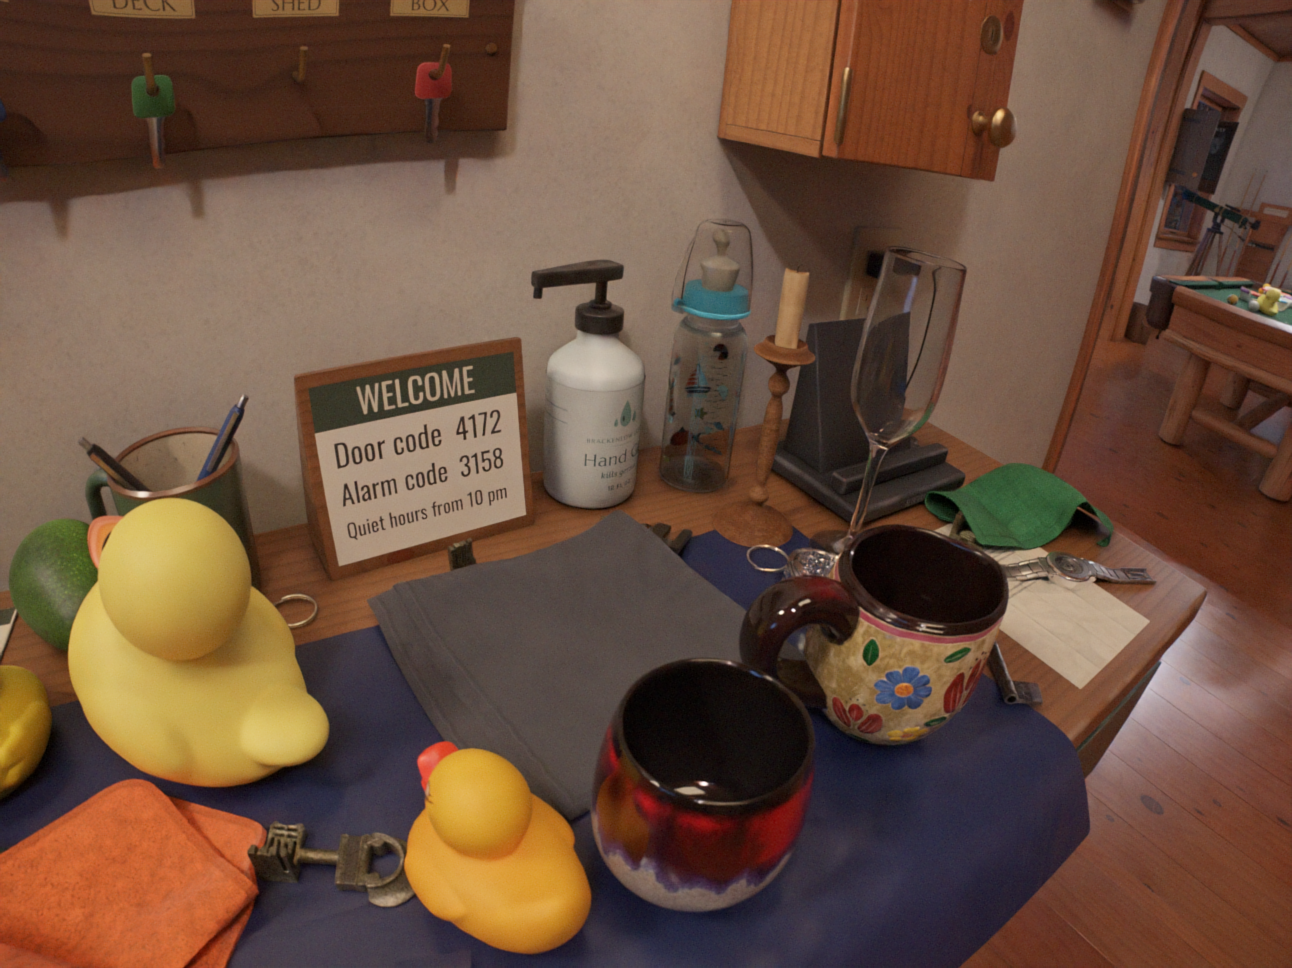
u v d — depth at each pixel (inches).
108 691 10.00
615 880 11.25
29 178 12.45
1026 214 33.00
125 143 12.76
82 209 13.33
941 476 23.77
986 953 40.89
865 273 28.00
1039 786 13.41
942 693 12.35
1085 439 122.40
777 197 24.25
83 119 12.08
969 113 20.04
